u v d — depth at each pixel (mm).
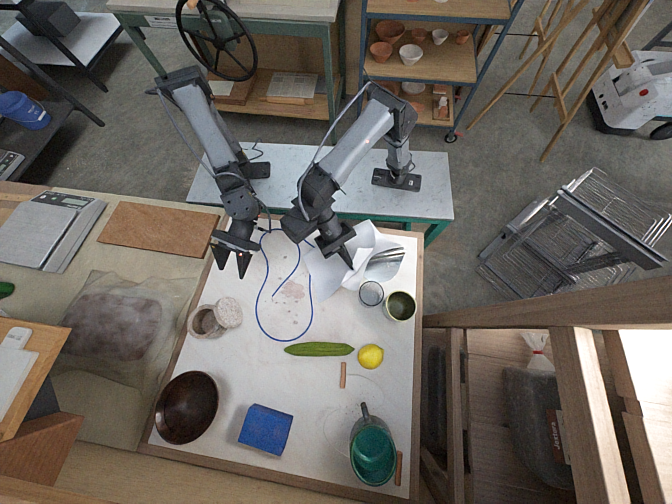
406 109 443
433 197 852
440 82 1469
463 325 533
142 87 2299
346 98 2167
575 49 1513
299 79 1939
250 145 967
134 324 621
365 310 676
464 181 1794
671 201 1684
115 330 587
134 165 1936
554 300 302
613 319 232
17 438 330
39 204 759
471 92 1499
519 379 496
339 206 848
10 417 325
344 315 672
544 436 437
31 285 730
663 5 2585
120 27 2335
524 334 587
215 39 1253
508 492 478
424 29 1554
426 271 1540
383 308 624
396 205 844
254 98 1871
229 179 549
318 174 463
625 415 244
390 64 1508
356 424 535
